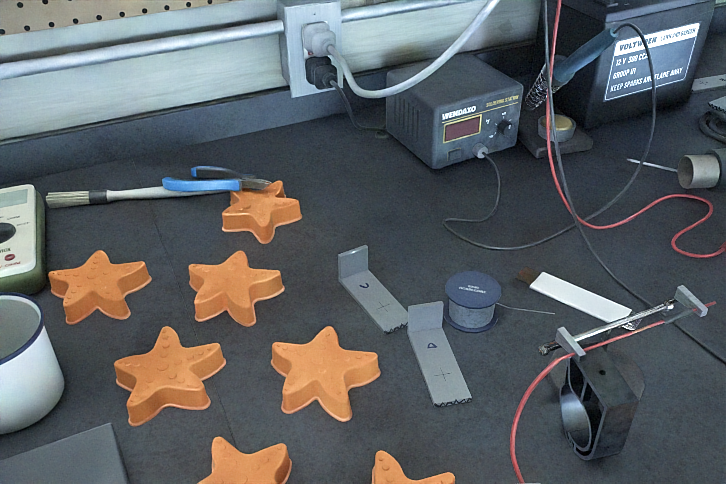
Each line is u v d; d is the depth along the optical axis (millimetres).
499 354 642
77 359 642
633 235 783
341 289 715
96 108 891
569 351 530
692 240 775
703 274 729
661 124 986
